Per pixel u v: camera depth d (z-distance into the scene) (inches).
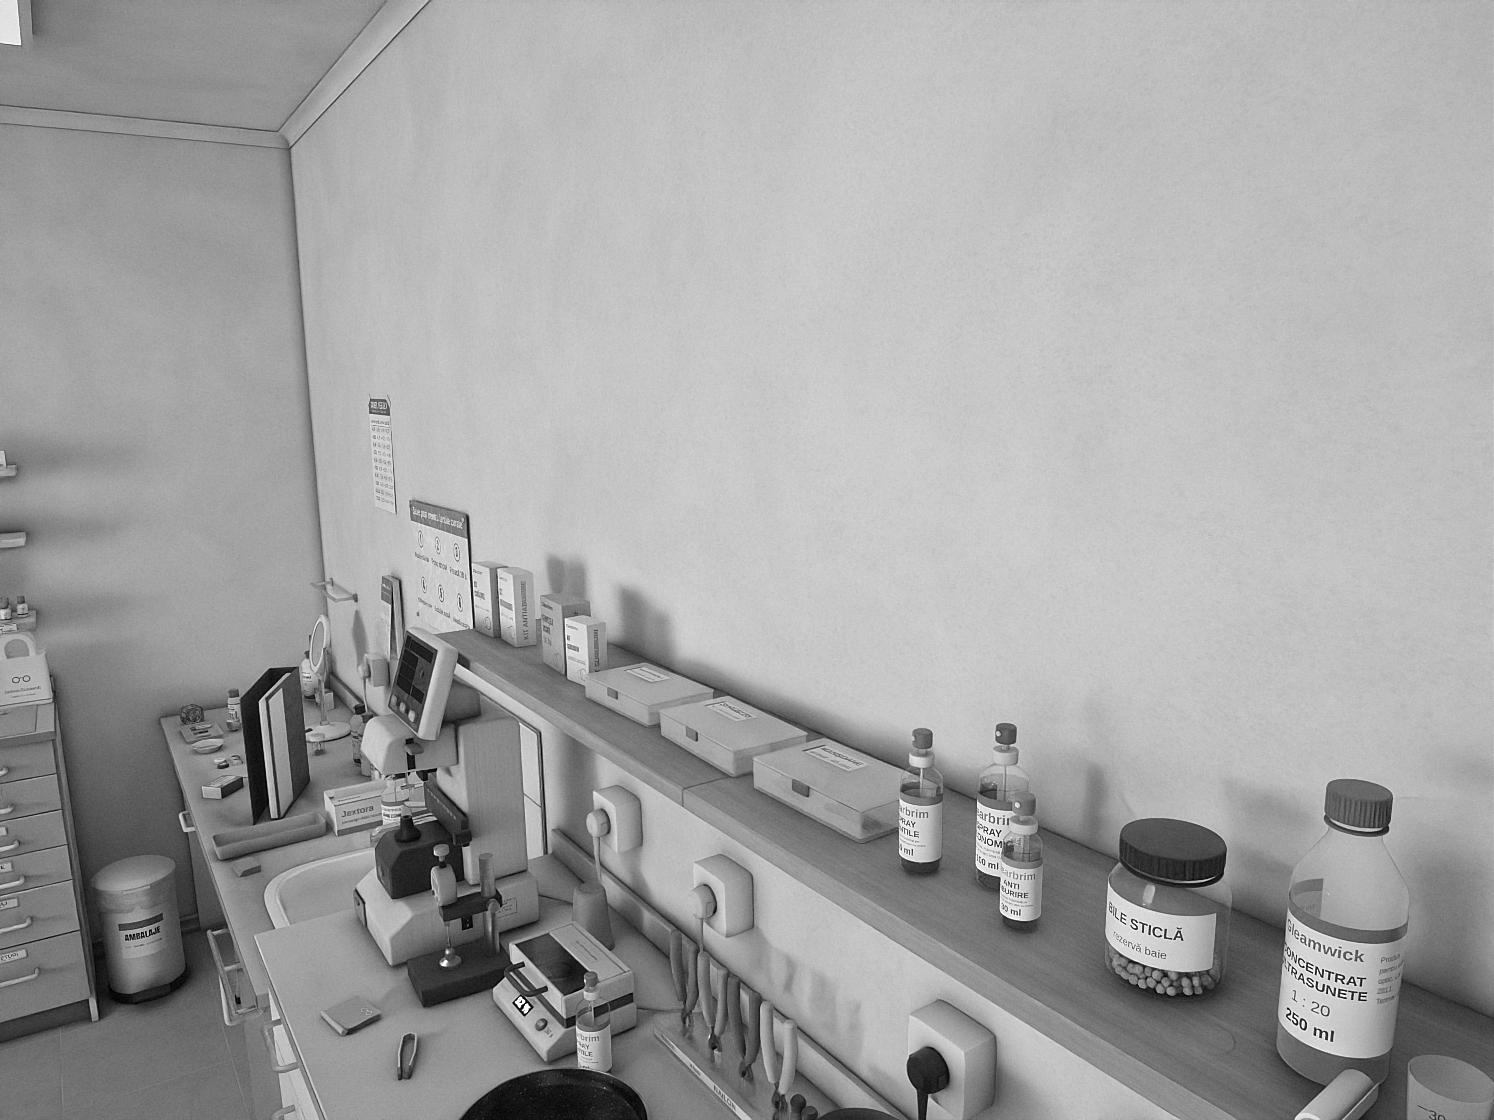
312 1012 57.78
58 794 109.73
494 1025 56.49
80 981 113.16
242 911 80.37
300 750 104.94
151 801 130.57
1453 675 25.65
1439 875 26.40
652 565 60.57
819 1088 50.75
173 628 129.49
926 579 41.40
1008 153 35.59
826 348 45.05
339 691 136.58
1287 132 27.59
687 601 57.60
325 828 94.11
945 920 31.17
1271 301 28.52
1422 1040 24.76
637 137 56.64
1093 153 32.75
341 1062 53.36
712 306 52.23
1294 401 28.30
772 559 50.25
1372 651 27.27
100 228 119.40
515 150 70.67
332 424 125.48
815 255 44.97
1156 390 31.86
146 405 124.57
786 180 46.08
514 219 72.06
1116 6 31.44
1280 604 29.28
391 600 107.07
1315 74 26.79
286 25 90.59
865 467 43.76
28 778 108.22
